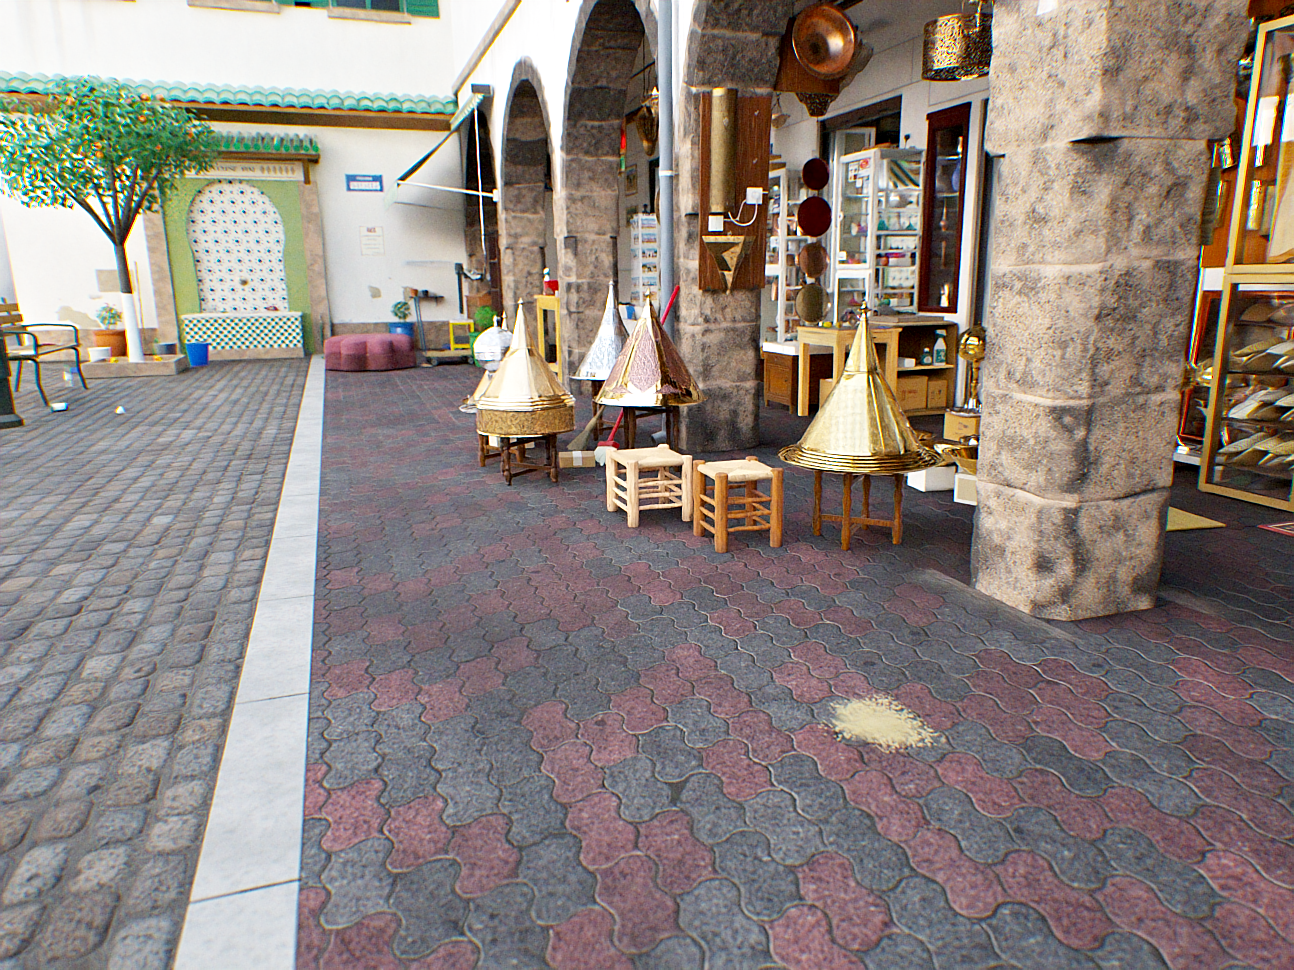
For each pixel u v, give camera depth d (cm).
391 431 646.6
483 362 511.4
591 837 176.0
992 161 644.7
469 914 155.9
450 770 200.6
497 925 152.8
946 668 248.2
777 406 739.7
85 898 162.1
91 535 394.0
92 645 274.7
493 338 507.6
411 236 1353.4
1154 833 175.6
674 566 337.8
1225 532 371.3
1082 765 199.5
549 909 156.4
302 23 1253.9
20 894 163.7
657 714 224.4
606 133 775.5
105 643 275.0
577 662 255.3
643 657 258.0
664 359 481.7
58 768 205.9
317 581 327.4
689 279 534.8
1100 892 159.4
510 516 412.2
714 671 248.1
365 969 144.0
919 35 693.9
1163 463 279.9
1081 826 177.9
